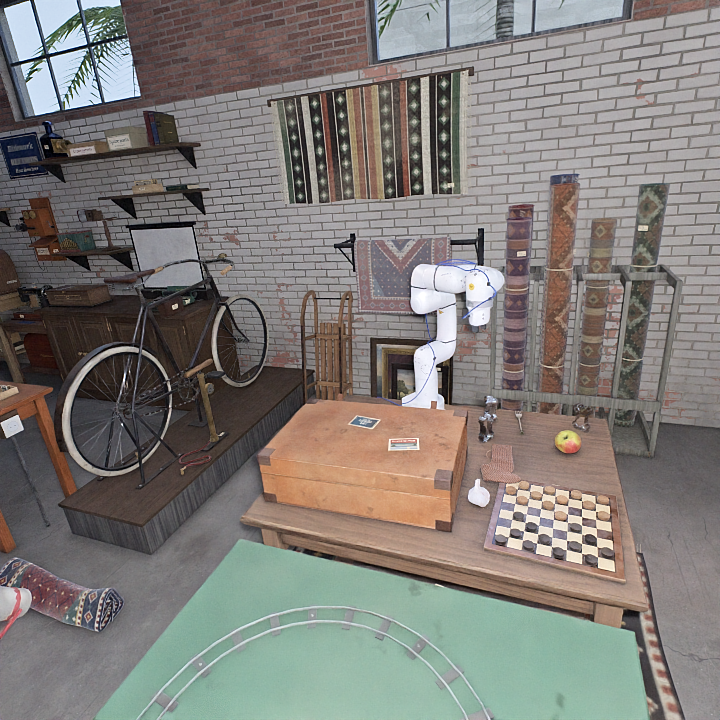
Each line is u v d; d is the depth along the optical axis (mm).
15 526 2546
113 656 1777
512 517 1209
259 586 1107
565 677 856
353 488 1245
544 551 1095
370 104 2895
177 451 2757
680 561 1973
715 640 1646
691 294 2677
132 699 883
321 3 2808
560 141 2630
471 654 911
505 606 1004
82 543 2376
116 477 2553
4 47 3824
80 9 3466
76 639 1859
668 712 1445
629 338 2716
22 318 4314
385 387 3494
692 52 2301
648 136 2482
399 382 3428
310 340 3717
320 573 1129
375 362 3522
